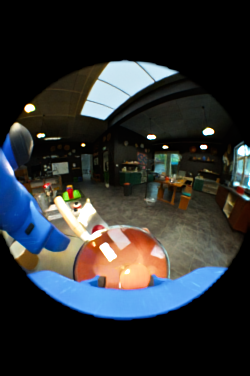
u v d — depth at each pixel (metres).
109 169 4.457
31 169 3.129
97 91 1.044
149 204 2.138
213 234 0.777
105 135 4.152
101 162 5.180
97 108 1.858
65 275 0.116
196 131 2.443
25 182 2.065
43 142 3.182
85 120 2.538
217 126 1.205
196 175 3.808
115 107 1.921
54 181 3.293
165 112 1.919
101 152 4.921
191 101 0.890
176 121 2.304
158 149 5.610
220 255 0.357
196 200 2.391
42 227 0.070
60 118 1.789
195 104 0.919
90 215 0.496
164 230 1.232
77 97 1.081
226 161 1.691
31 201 0.072
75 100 1.178
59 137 3.442
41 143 3.174
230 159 1.306
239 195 0.559
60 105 1.119
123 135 3.798
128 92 1.184
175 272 0.480
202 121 1.514
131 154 4.568
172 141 4.506
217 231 0.788
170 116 2.084
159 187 2.668
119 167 4.220
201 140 2.882
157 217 1.650
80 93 0.949
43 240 0.063
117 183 4.403
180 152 4.313
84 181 6.316
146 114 2.311
